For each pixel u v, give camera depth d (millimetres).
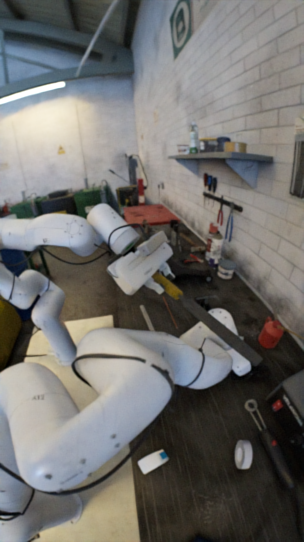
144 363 178
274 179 628
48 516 195
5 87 2384
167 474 326
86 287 2549
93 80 2951
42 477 100
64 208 3796
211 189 1193
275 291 739
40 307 598
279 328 555
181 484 300
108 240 437
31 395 168
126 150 3916
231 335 300
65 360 737
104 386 175
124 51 2319
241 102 649
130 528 257
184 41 846
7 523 129
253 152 702
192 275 993
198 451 364
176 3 673
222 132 886
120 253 439
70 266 3099
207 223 1360
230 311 780
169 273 479
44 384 190
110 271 401
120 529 255
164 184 2356
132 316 824
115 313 2080
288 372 492
